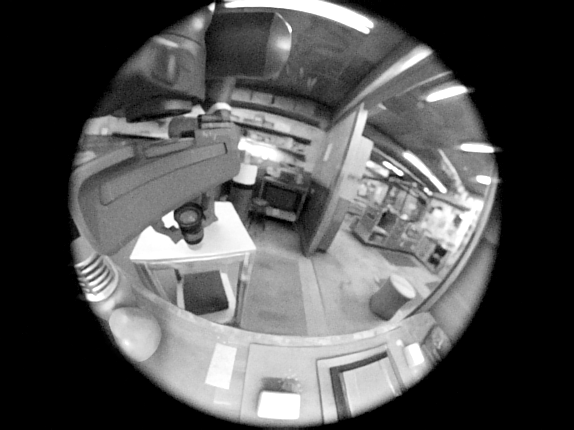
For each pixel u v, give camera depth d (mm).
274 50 79
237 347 123
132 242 777
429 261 2283
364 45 516
